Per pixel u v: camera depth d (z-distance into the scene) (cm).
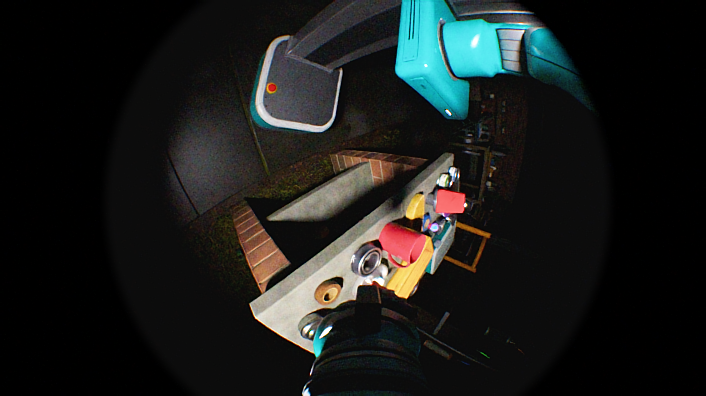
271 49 53.3
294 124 74.1
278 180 100.7
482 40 17.7
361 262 37.9
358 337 7.7
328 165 123.3
